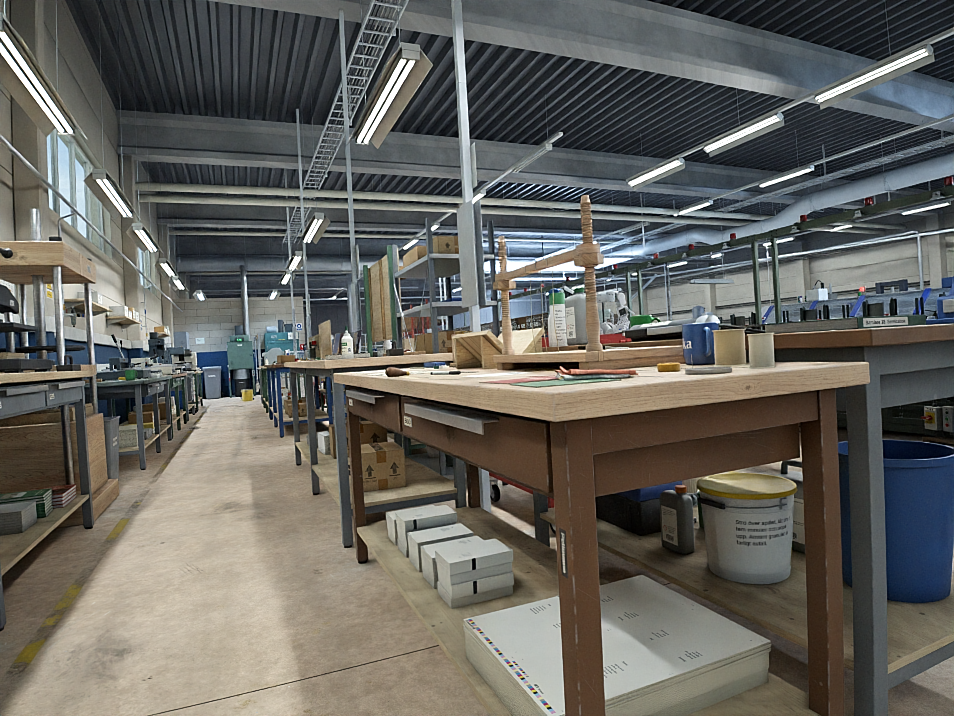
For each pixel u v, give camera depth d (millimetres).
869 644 1092
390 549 2129
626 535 2010
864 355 1081
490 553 1653
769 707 1071
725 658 1101
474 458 1128
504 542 2136
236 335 15632
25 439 3216
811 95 7805
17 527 2416
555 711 972
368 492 2886
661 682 1042
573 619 812
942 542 1342
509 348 1708
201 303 15826
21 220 4404
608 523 2159
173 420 7485
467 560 1615
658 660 1110
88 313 3923
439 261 3689
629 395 801
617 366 1306
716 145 9535
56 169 5938
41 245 3196
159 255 13236
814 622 1041
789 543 1551
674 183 13140
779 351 1263
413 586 1773
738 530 1539
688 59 7007
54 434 3273
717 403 923
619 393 794
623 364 1313
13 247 3142
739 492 1546
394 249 4335
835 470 1026
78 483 3316
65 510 2801
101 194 5693
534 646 1196
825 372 961
